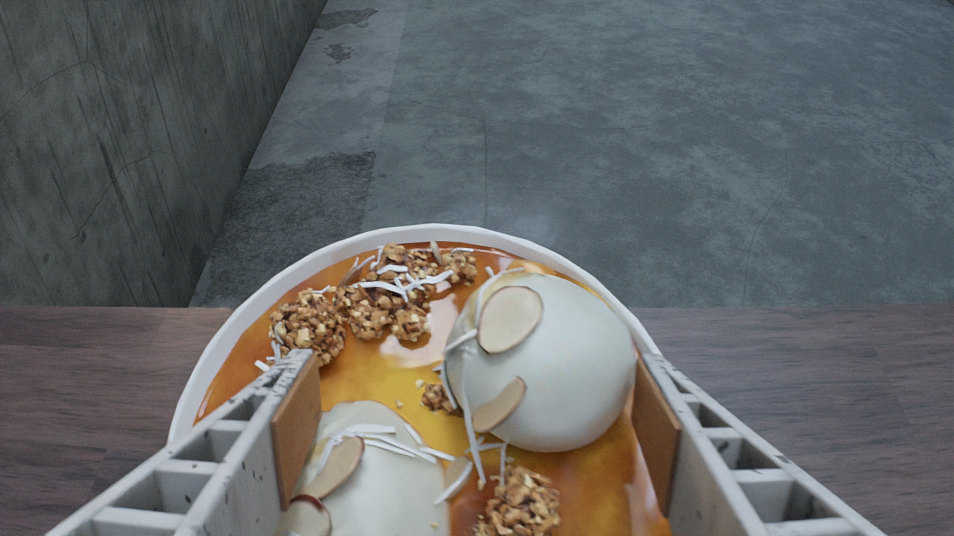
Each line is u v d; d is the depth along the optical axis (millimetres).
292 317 155
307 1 2878
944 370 487
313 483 130
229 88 1967
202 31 1746
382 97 2470
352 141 2242
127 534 78
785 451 443
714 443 104
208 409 162
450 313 166
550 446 128
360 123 2330
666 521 142
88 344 531
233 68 1996
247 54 2120
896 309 541
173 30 1564
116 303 1311
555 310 124
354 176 2085
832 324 531
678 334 529
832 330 526
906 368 492
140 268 1420
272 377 124
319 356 158
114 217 1308
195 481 91
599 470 146
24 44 982
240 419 113
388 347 163
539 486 120
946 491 407
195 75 1712
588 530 139
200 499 84
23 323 549
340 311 165
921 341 512
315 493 127
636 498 145
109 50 1266
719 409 112
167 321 550
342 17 3097
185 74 1648
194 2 1682
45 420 471
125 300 1349
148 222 1460
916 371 489
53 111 1081
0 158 938
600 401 125
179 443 98
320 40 2898
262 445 104
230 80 1973
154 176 1489
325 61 2728
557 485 138
